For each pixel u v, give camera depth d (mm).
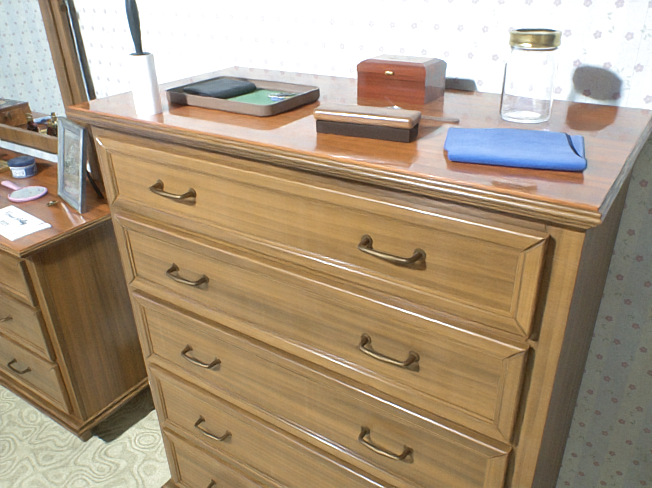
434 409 864
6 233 1532
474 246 716
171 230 1074
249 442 1228
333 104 865
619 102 987
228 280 1033
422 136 834
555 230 662
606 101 998
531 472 833
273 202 886
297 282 921
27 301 1586
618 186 672
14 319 1715
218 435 1293
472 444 850
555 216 622
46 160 2101
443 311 803
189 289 1116
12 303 1655
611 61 968
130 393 1912
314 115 849
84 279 1654
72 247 1595
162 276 1152
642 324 1124
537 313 720
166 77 1604
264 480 1247
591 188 640
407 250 777
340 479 1092
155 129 943
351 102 1033
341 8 1212
